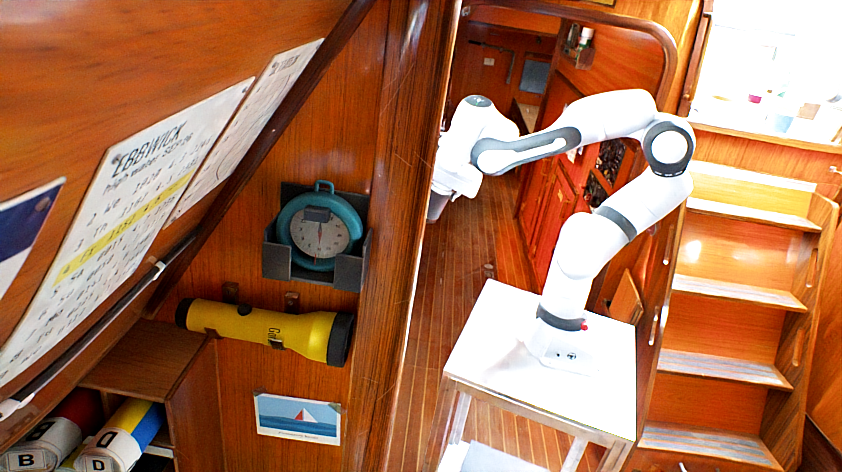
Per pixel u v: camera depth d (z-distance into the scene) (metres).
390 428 0.575
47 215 0.148
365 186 0.458
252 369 0.562
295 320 0.485
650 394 1.834
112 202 0.198
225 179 0.441
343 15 0.392
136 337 0.510
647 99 1.077
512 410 1.218
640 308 1.975
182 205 0.336
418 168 0.436
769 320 1.960
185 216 0.387
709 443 1.915
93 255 0.221
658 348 1.829
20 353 0.226
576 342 1.295
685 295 1.959
